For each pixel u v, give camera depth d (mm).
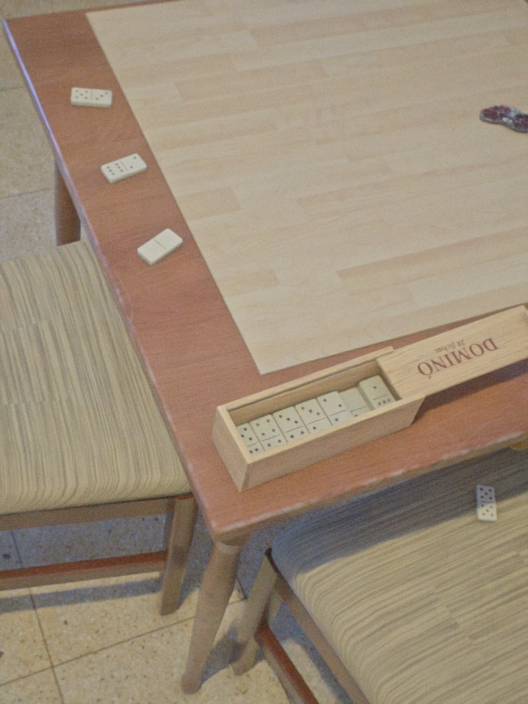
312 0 1345
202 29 1275
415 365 944
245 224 1086
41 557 1608
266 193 1118
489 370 954
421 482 1243
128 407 1240
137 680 1515
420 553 1179
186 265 1044
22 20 1239
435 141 1212
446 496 1233
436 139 1214
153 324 992
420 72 1287
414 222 1125
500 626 1138
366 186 1148
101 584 1596
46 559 1607
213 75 1225
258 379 972
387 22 1340
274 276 1048
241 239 1072
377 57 1293
